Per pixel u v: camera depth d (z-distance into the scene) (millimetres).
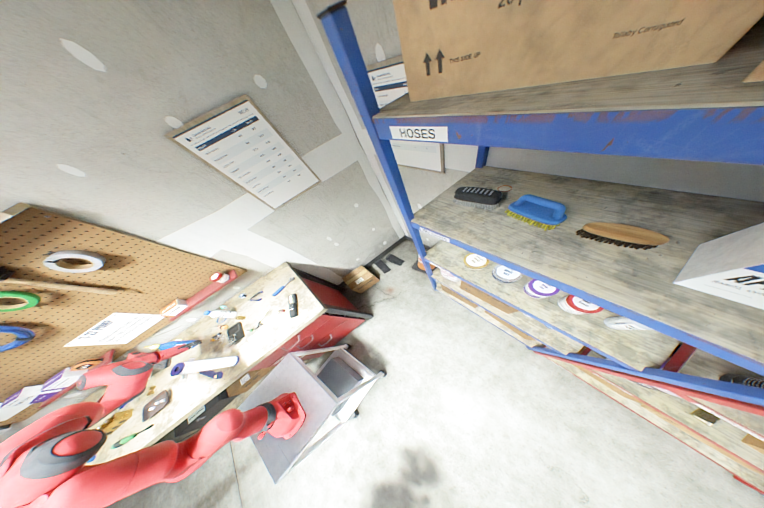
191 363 811
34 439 432
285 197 1050
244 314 1163
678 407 682
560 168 556
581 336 598
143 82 571
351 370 1339
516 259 451
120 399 666
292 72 749
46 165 566
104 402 643
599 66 177
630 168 459
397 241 2180
